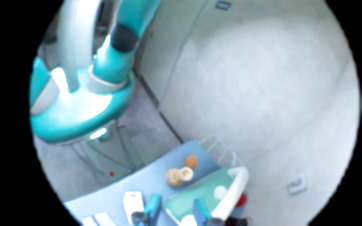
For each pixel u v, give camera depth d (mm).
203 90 841
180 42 876
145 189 154
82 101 145
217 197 146
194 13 680
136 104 1342
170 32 933
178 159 264
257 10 371
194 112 967
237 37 542
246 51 537
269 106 522
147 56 1372
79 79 168
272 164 427
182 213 102
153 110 1436
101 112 177
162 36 1037
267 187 298
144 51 1409
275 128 510
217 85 745
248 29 473
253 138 632
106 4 621
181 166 250
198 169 264
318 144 172
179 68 965
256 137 615
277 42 381
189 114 1019
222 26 579
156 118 1356
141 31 177
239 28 509
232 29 543
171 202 133
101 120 175
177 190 187
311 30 169
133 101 1349
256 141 618
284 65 397
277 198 182
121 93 247
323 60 178
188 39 807
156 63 1227
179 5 748
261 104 557
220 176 215
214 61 710
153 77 1347
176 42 910
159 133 1200
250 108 615
